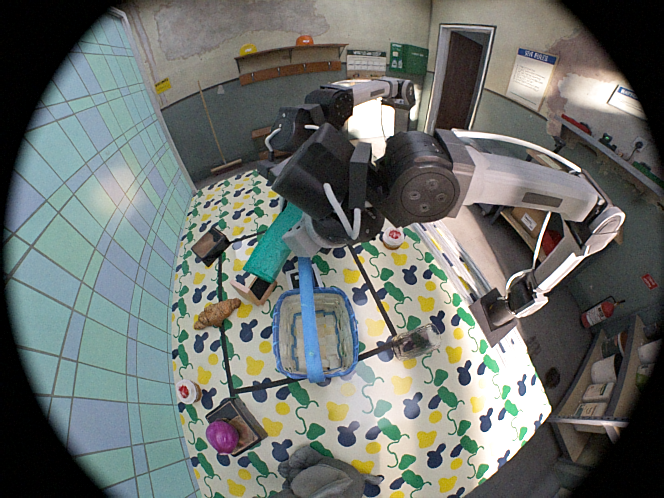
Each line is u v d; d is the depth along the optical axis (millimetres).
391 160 148
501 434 252
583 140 676
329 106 271
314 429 325
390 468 257
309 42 1355
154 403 246
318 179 150
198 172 2274
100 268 231
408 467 253
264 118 2128
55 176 111
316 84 1983
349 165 142
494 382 345
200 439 272
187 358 402
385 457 276
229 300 480
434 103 2364
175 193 661
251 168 2390
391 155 151
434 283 531
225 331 458
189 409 317
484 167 123
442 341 433
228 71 1450
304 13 1143
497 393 325
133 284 338
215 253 584
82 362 122
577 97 547
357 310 496
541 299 266
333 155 132
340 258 591
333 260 587
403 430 313
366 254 597
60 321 106
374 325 471
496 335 398
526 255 1458
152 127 462
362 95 311
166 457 176
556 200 114
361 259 587
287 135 256
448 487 198
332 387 385
